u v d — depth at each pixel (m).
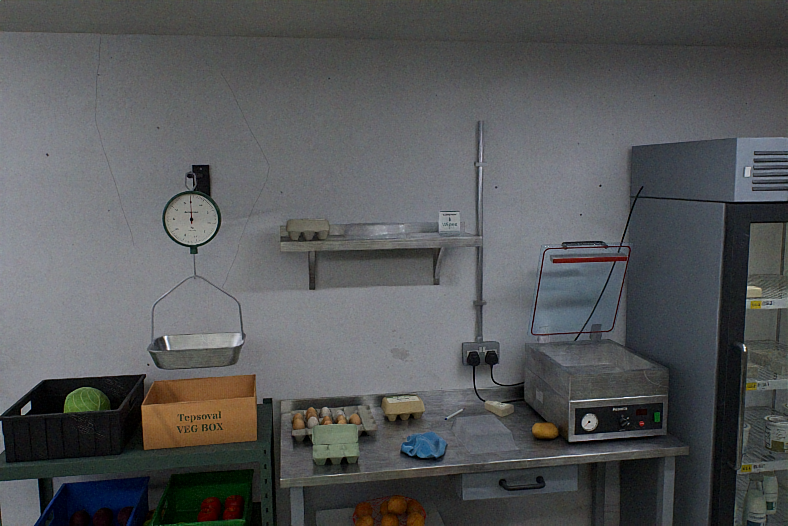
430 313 2.722
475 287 2.738
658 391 2.331
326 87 2.548
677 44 2.727
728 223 2.153
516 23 2.310
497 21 2.276
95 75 2.415
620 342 2.871
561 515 2.928
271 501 2.242
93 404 2.364
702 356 2.310
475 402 2.757
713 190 2.223
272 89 2.518
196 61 2.463
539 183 2.727
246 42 2.483
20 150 2.406
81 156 2.441
